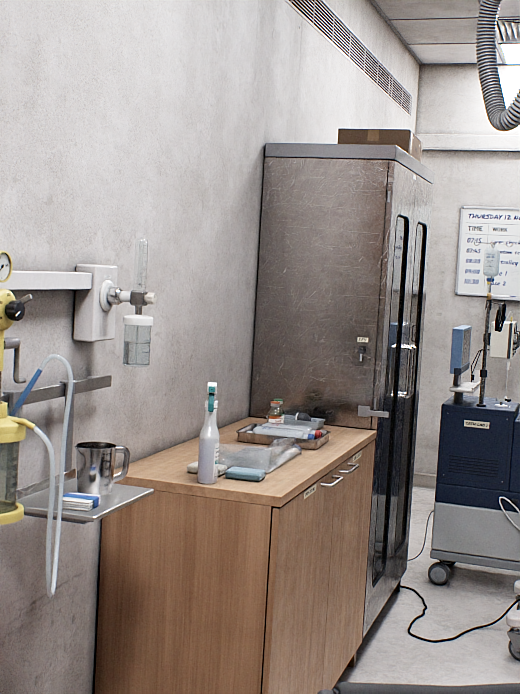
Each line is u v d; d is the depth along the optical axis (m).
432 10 5.311
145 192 2.783
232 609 2.565
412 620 4.239
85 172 2.449
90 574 2.646
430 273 6.761
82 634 2.629
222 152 3.328
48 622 2.450
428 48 6.211
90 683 2.698
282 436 3.192
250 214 3.648
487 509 4.623
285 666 2.688
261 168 3.726
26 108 2.175
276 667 2.603
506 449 4.578
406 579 4.803
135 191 2.723
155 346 2.931
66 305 2.411
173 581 2.614
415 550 5.317
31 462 2.313
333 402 3.696
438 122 6.687
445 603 4.484
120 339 2.706
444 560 4.704
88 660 2.675
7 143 2.116
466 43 6.029
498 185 6.585
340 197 3.644
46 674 2.461
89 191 2.475
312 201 3.678
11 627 2.286
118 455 2.752
